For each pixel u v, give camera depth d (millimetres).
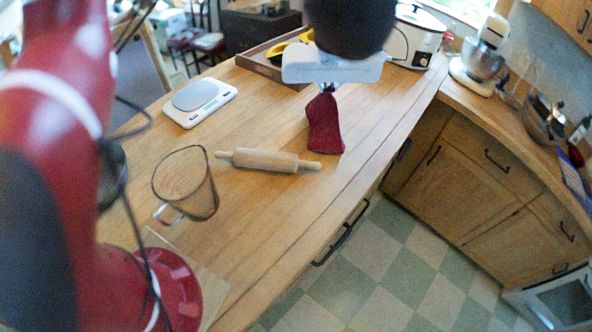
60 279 74
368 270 1211
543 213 576
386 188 1373
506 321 894
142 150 531
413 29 604
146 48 751
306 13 155
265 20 1327
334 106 476
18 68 59
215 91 610
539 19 430
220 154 480
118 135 145
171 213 433
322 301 1124
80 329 91
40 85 70
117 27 618
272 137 544
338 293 1146
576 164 490
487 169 742
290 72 394
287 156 458
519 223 718
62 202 81
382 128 564
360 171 488
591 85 334
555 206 509
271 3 1547
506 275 919
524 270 783
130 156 521
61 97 86
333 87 461
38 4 60
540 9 306
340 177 480
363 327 1031
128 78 843
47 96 74
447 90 696
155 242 380
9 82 50
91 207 115
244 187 467
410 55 690
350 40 163
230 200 451
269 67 646
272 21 1324
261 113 593
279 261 384
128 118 1039
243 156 463
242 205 445
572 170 480
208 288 340
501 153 650
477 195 860
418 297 1098
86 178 107
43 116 70
